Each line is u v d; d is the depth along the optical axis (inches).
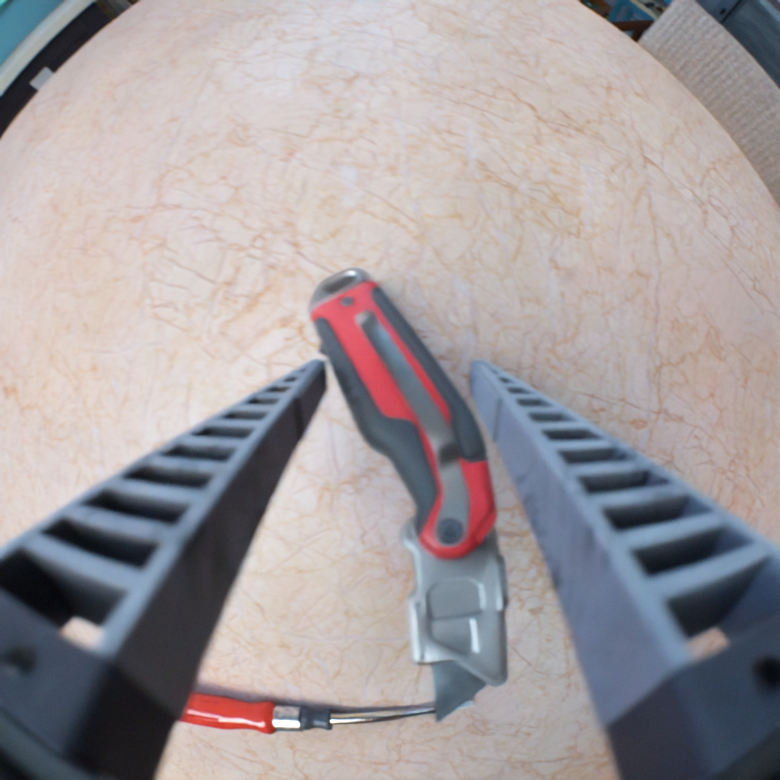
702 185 6.26
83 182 7.00
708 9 31.43
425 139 6.59
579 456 2.34
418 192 6.60
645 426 6.42
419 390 4.11
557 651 6.50
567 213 6.47
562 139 6.45
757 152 20.73
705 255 6.30
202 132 6.81
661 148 6.31
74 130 7.07
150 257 6.86
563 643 6.49
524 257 6.52
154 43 6.95
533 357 6.53
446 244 6.58
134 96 6.94
